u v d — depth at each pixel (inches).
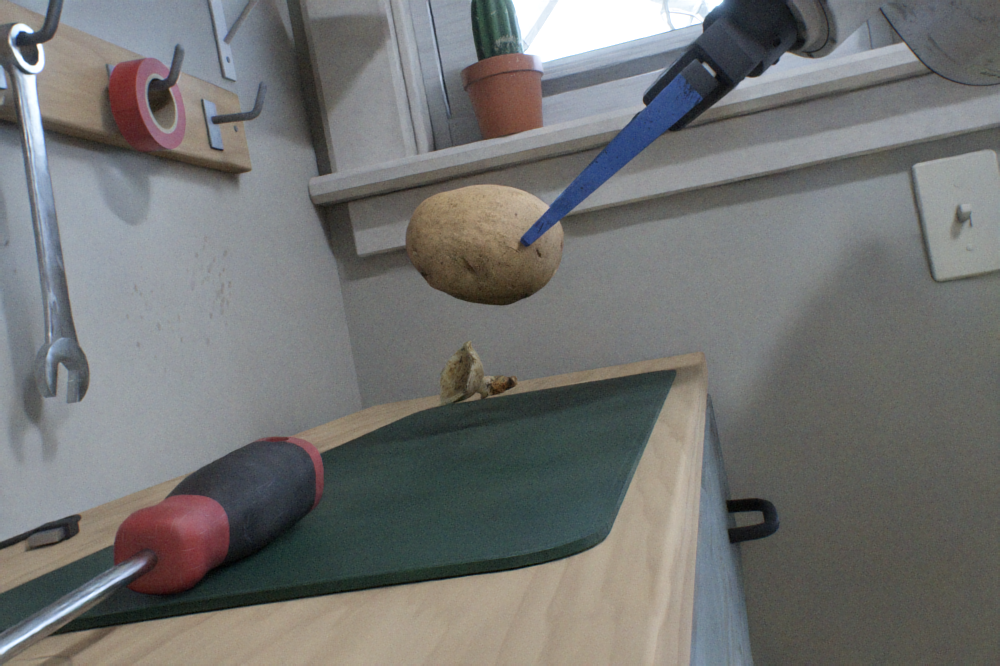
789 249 40.05
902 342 39.24
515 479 15.36
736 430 40.61
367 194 42.57
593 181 22.30
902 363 39.26
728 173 39.84
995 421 38.63
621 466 14.83
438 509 13.98
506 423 23.97
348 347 43.74
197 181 33.40
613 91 43.11
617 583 9.30
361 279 43.91
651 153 40.47
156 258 30.10
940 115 38.21
